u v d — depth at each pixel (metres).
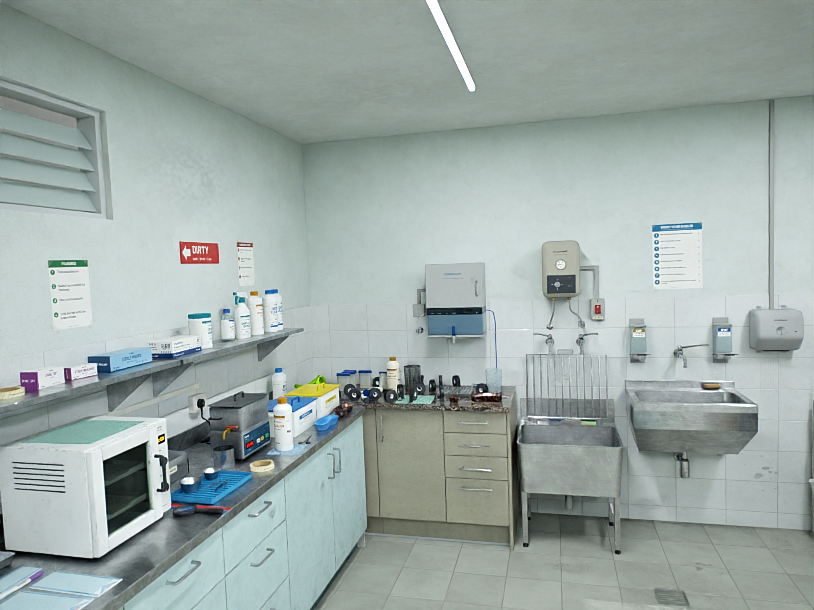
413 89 3.122
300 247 4.285
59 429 1.995
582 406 3.976
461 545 3.674
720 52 2.733
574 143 3.886
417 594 3.141
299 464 2.696
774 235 3.637
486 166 4.037
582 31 2.422
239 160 3.473
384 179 4.220
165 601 1.796
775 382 3.689
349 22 2.247
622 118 3.803
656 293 3.828
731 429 3.349
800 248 3.607
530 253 4.006
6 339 1.974
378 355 4.320
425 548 3.652
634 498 3.948
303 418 3.111
